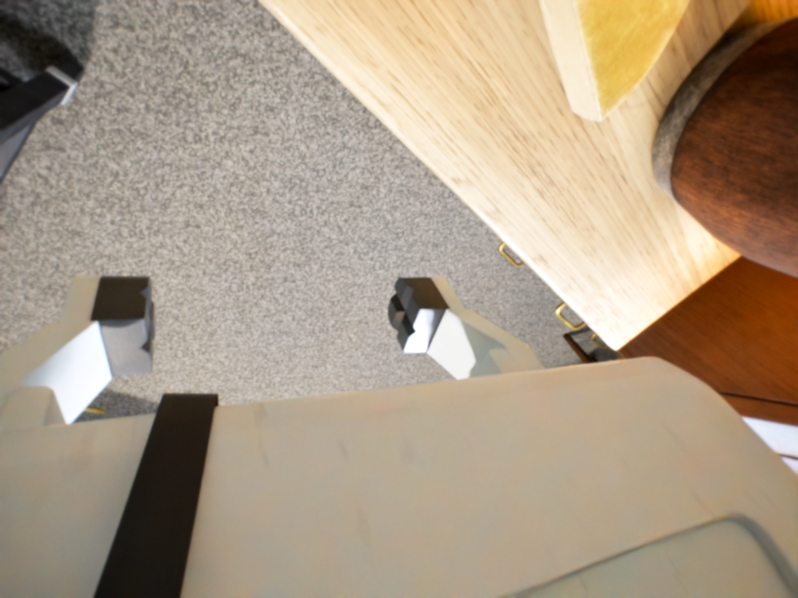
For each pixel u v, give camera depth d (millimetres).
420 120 234
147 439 60
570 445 82
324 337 1287
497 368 105
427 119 235
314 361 1336
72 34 730
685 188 261
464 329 118
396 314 131
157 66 784
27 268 939
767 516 82
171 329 1128
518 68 231
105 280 95
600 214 310
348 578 55
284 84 854
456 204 1130
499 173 267
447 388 85
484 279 1318
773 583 74
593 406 91
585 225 313
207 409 67
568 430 84
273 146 920
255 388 1339
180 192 926
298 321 1225
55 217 892
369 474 66
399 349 1405
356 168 998
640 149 285
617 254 340
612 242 331
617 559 69
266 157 930
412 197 1083
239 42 794
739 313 422
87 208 897
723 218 241
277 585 52
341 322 1269
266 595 51
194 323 1136
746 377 395
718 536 78
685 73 260
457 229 1179
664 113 271
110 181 877
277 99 867
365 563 57
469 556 61
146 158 869
